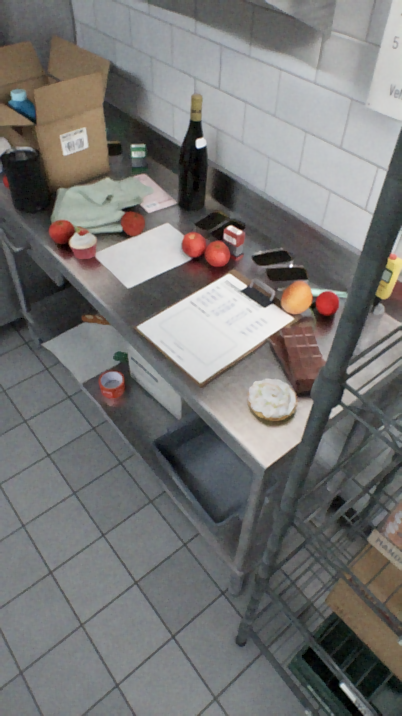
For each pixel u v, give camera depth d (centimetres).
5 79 148.7
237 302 115.2
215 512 153.6
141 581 161.1
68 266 123.8
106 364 193.4
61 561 164.8
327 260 121.0
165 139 150.8
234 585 152.0
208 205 143.7
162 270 123.3
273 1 82.6
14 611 154.5
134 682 142.6
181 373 101.3
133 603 156.6
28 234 136.1
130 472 187.1
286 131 115.6
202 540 170.4
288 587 144.7
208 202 144.8
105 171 154.3
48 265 140.5
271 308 114.1
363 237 112.2
